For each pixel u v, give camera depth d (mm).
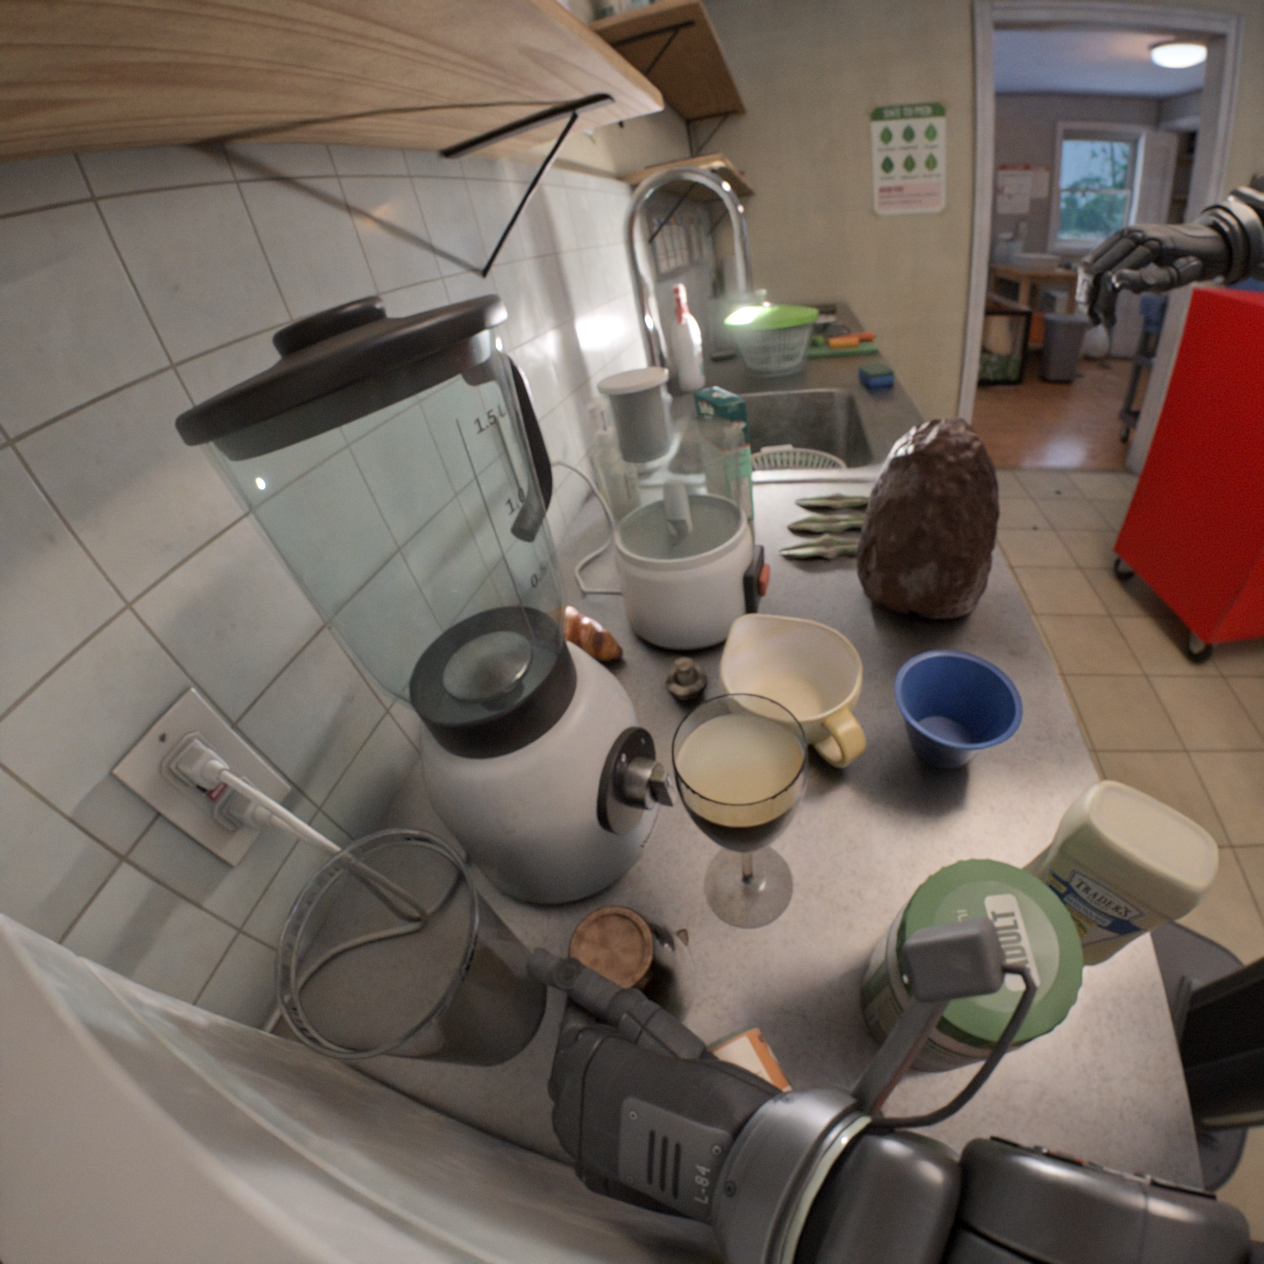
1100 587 1637
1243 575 1020
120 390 220
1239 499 1006
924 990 114
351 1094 191
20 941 116
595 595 646
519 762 276
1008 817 322
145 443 238
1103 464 2313
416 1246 74
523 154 637
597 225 868
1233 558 1050
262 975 299
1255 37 870
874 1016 227
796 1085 232
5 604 173
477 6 196
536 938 330
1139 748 1135
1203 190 1320
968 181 1663
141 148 197
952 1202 73
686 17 798
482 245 543
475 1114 243
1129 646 1401
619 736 315
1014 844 306
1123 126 2679
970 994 106
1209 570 1145
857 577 573
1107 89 2452
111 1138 70
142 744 237
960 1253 63
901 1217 73
